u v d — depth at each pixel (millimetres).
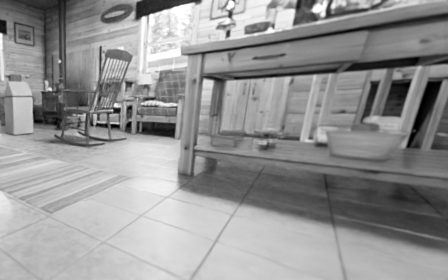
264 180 1642
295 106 2715
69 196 1407
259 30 1434
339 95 2496
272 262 825
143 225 1079
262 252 878
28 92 3963
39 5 5669
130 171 1898
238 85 3041
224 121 3200
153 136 3669
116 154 2493
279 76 1894
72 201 1336
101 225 1086
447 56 1147
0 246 937
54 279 758
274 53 1351
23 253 892
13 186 1583
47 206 1278
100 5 4884
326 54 1226
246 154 1515
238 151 1549
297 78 2675
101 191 1483
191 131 1716
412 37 1081
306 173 1787
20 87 3948
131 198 1379
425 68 1651
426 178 1116
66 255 877
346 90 2463
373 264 827
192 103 1685
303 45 1274
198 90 1648
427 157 1342
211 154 1673
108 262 835
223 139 2014
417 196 1378
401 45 1101
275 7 1870
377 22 1099
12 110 3877
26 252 898
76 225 1090
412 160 1285
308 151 1521
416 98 1686
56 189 1521
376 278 765
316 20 1354
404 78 2246
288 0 1813
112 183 1614
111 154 2496
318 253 876
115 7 4640
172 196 1395
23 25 5606
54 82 6084
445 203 1291
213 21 3590
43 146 2974
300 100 2682
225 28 1781
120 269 799
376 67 1595
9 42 5440
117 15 4599
